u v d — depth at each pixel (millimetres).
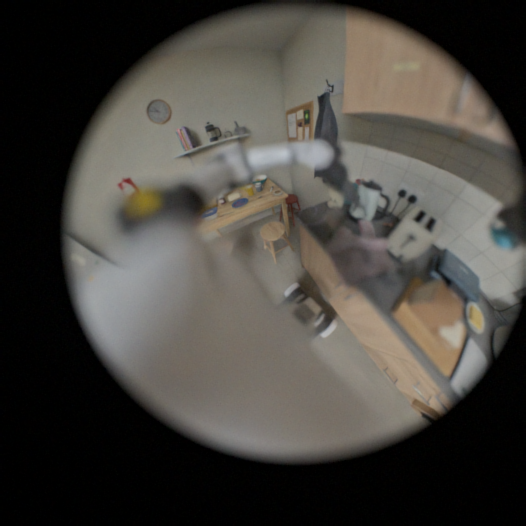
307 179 1434
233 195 1181
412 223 325
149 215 76
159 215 83
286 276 1303
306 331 330
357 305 507
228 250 84
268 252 1552
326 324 770
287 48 427
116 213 51
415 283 318
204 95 565
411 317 243
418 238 308
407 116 203
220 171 217
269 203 1172
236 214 1006
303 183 1571
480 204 191
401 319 248
